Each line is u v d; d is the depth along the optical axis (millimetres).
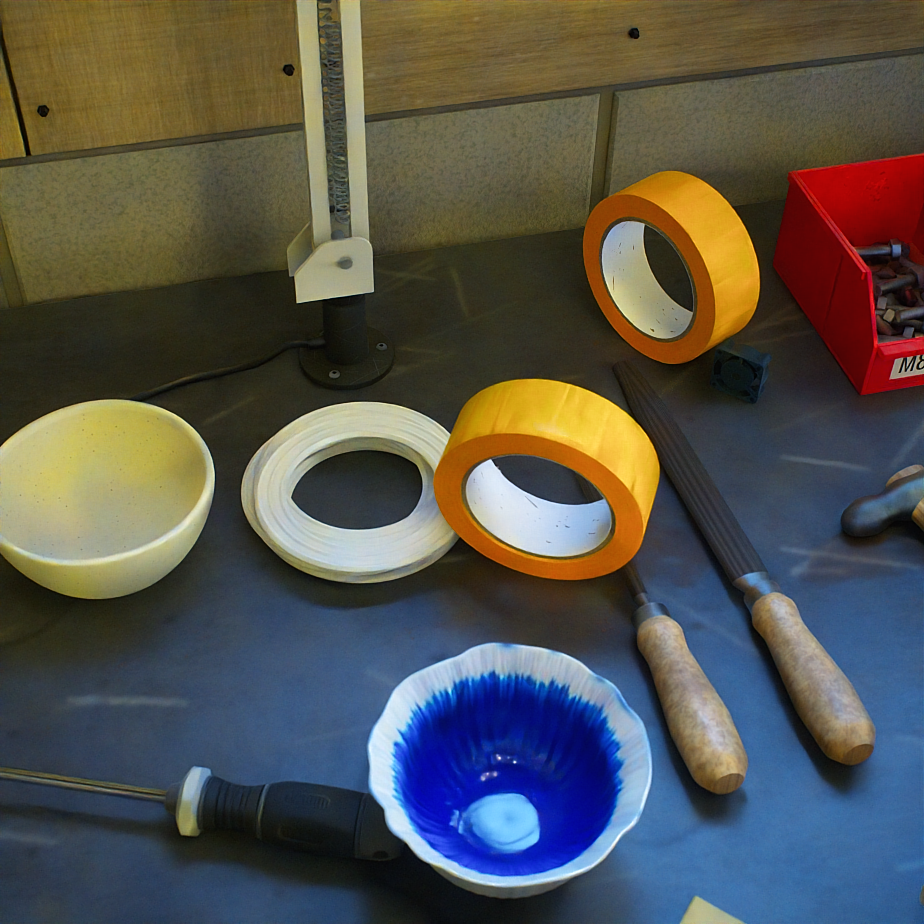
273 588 744
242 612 733
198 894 620
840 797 659
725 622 732
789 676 684
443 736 643
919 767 671
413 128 903
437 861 562
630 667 711
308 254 829
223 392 853
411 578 750
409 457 806
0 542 694
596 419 684
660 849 638
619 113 933
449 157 925
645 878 628
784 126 975
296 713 688
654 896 622
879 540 774
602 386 861
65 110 835
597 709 626
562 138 937
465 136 917
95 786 637
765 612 710
